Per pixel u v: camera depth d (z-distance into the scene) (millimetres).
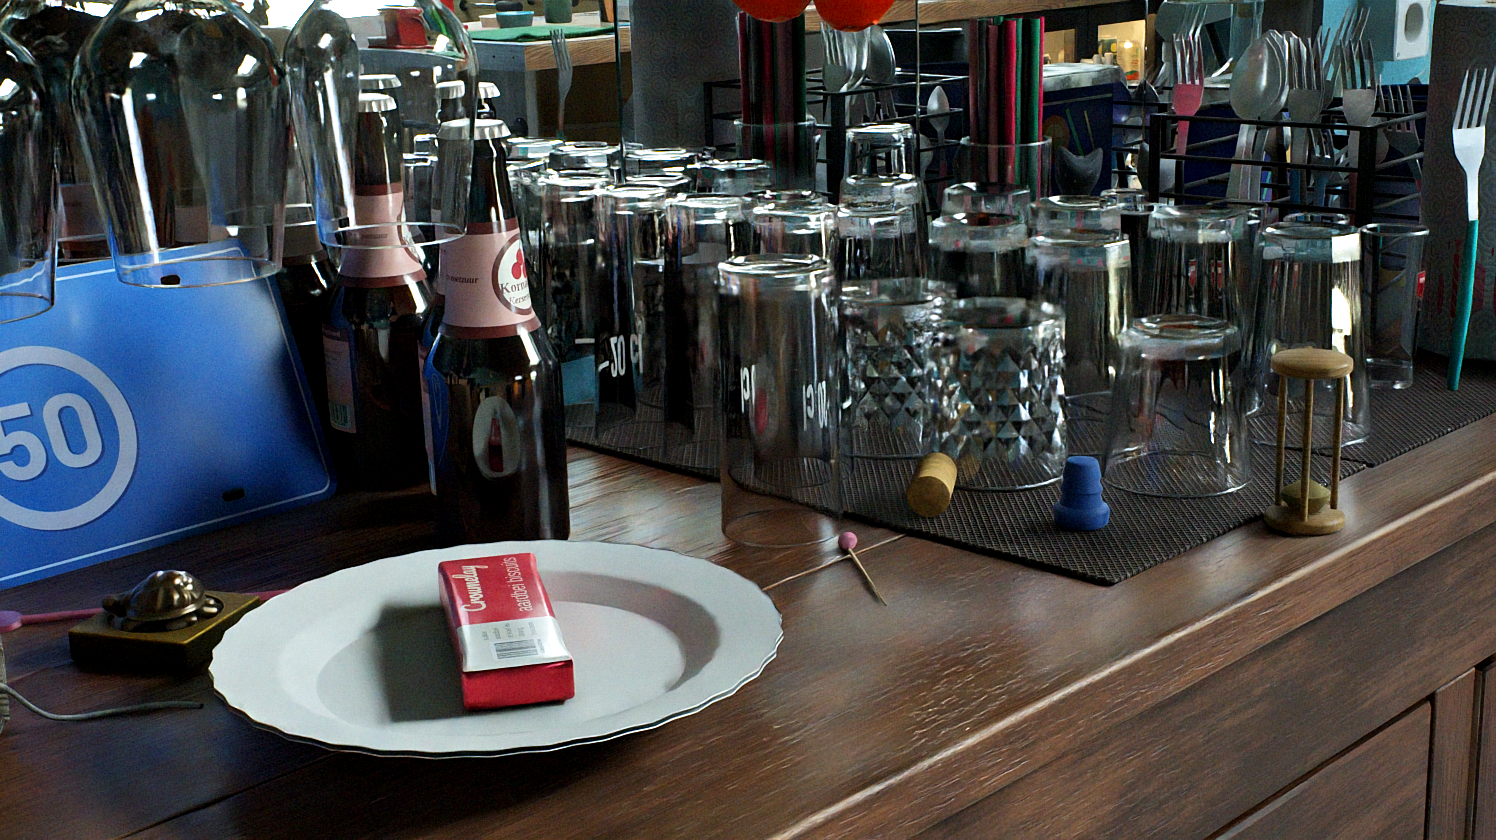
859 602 916
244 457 1068
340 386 1098
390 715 771
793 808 716
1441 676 1122
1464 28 1278
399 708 777
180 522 1036
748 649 789
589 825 708
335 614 852
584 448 1180
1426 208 1333
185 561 1002
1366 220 1352
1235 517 1010
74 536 997
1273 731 989
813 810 714
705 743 772
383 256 1086
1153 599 909
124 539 1014
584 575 891
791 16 965
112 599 880
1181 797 935
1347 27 1772
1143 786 908
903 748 762
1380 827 1096
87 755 780
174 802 737
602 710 769
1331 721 1033
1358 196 1352
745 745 769
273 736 791
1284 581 931
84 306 1027
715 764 753
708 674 770
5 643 900
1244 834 985
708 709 803
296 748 780
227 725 803
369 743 711
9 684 853
